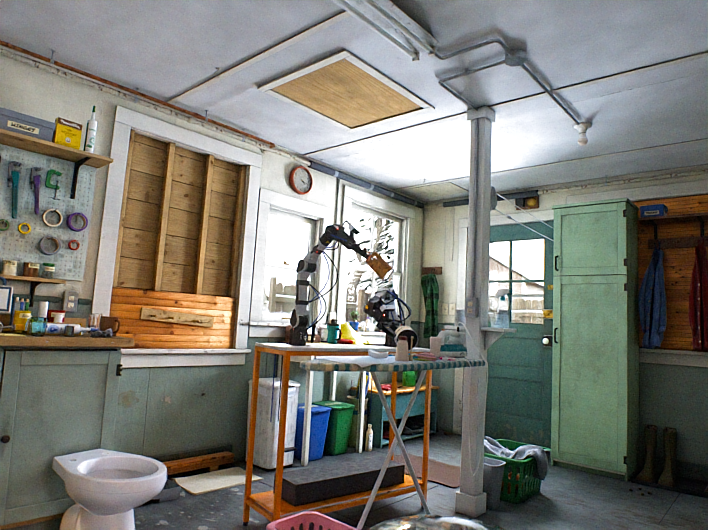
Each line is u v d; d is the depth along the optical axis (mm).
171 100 3131
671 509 2924
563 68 2497
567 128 3240
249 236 3656
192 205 3405
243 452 3561
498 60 2465
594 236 3815
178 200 3327
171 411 3162
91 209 2842
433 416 4776
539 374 4391
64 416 2155
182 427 3214
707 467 3473
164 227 3200
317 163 4113
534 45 2311
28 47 2553
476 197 2954
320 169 4140
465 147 3706
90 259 2827
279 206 3898
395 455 3878
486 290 2906
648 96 2724
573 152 3667
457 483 3258
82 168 2790
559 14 2066
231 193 3649
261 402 3410
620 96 2749
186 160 3382
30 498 2037
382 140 3663
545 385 4343
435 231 5315
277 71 2709
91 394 2246
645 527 2633
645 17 2038
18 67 2576
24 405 2040
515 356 4576
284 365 2297
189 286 3364
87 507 1869
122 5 2165
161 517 2459
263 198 3766
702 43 2186
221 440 3429
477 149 2990
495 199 3153
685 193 3787
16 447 2009
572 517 2752
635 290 3813
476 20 2149
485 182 2952
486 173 2967
